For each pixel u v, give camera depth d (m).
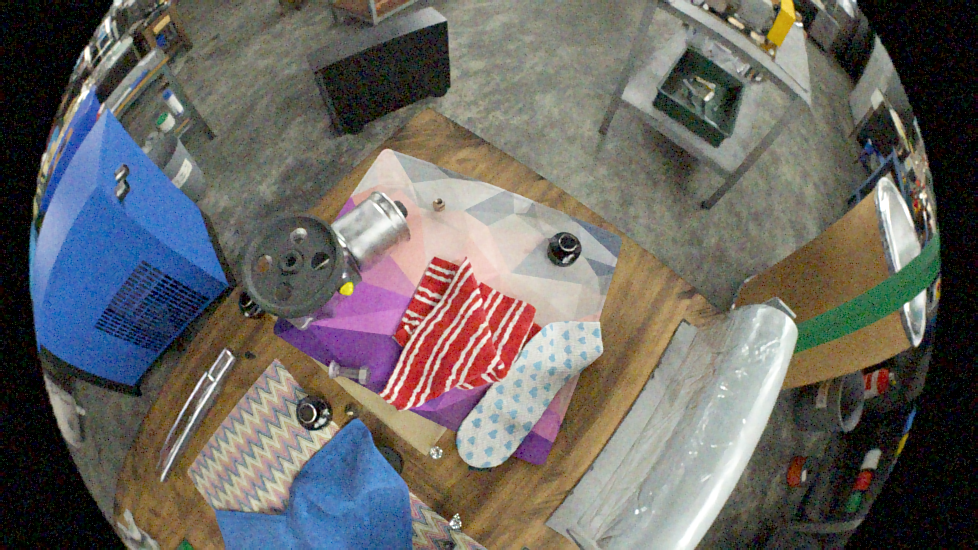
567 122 1.720
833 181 1.737
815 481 0.996
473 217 0.575
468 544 0.395
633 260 0.558
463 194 0.591
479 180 0.602
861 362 0.676
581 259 0.553
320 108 1.739
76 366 0.642
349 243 0.452
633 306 0.529
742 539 0.966
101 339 0.762
